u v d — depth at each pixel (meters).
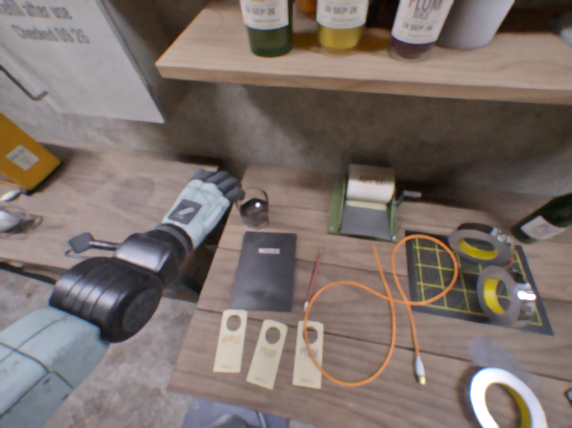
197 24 0.421
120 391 1.212
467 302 0.585
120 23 0.437
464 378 0.509
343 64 0.338
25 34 0.461
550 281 0.609
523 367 0.517
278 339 0.557
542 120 0.568
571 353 0.529
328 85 0.336
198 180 0.389
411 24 0.298
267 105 0.657
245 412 1.043
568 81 0.299
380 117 0.629
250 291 0.605
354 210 0.679
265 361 0.534
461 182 0.774
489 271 0.557
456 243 0.626
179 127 0.782
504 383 0.482
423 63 0.332
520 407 0.479
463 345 0.541
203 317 0.587
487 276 0.562
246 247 0.669
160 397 1.194
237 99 0.657
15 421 0.175
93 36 0.441
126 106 0.566
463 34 0.332
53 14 0.422
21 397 0.175
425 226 0.700
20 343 0.194
